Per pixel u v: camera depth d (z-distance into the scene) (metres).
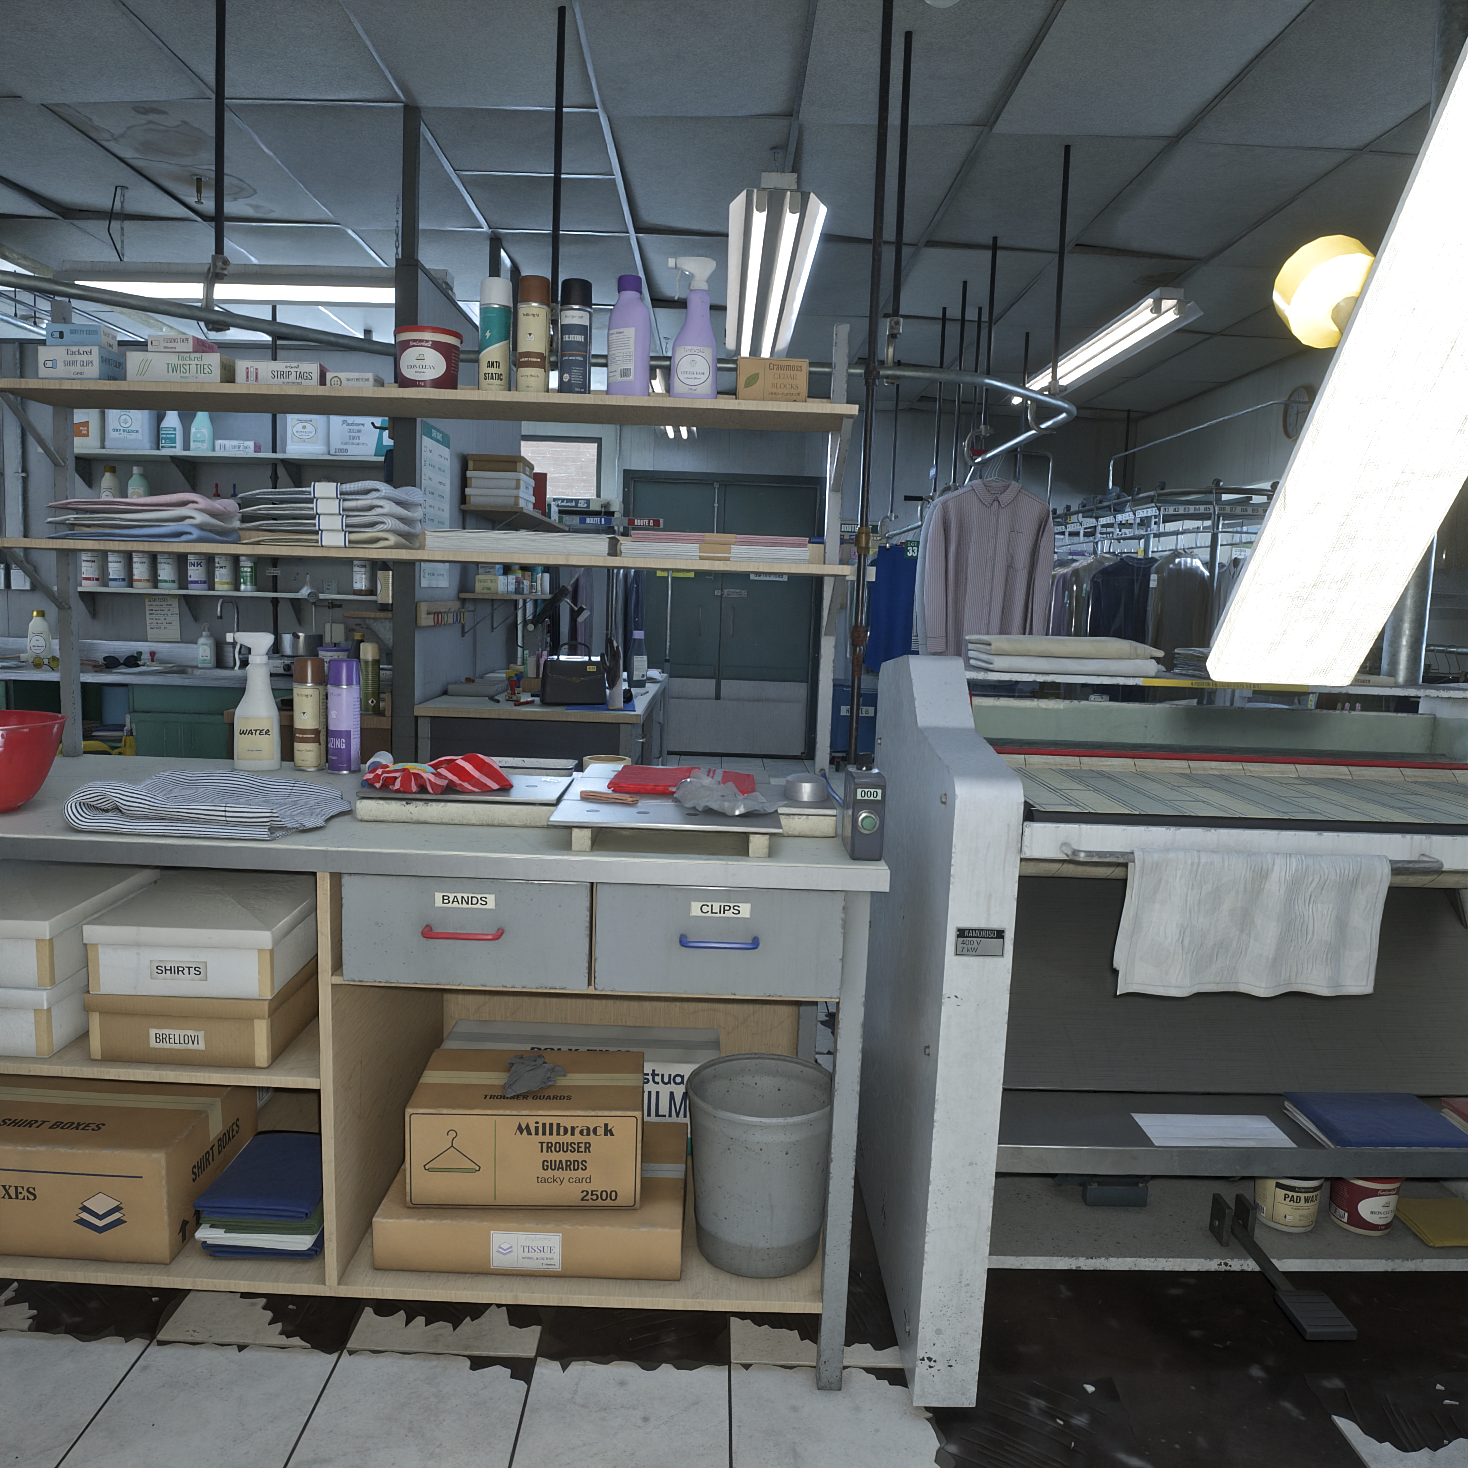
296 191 4.226
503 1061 2.029
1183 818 1.634
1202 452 7.489
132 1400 1.705
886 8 2.193
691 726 8.995
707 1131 1.840
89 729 4.629
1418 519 0.396
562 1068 1.995
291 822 1.745
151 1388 1.734
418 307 3.505
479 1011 2.466
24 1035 1.746
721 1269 1.869
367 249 4.954
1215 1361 1.900
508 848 1.690
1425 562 2.282
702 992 1.689
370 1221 1.951
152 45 3.050
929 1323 1.716
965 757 1.741
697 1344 1.920
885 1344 1.936
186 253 5.032
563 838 1.773
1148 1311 2.039
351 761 2.289
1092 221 4.249
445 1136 1.835
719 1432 1.704
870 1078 2.324
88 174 4.039
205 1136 1.929
